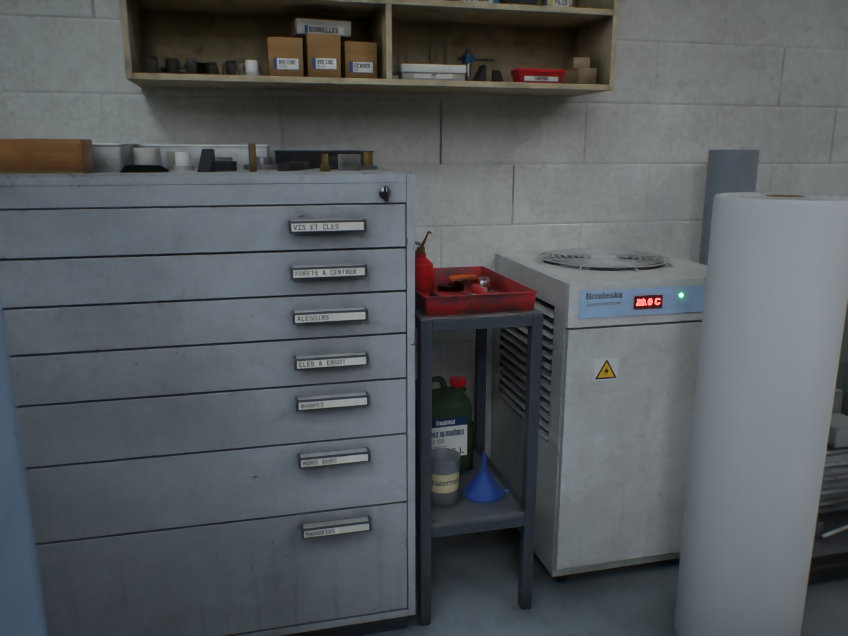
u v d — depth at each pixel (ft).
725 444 5.474
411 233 5.460
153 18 6.666
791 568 5.540
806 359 5.129
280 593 5.869
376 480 5.851
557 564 6.790
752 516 5.452
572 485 6.631
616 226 8.320
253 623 5.871
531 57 7.607
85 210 4.874
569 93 7.426
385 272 5.479
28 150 4.797
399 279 5.518
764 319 5.128
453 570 7.230
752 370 5.242
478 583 7.015
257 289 5.273
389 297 5.531
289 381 5.488
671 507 6.964
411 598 6.180
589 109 7.922
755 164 7.646
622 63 7.896
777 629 5.649
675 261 7.406
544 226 8.103
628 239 8.395
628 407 6.589
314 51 6.394
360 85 6.536
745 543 5.516
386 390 5.696
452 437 7.056
